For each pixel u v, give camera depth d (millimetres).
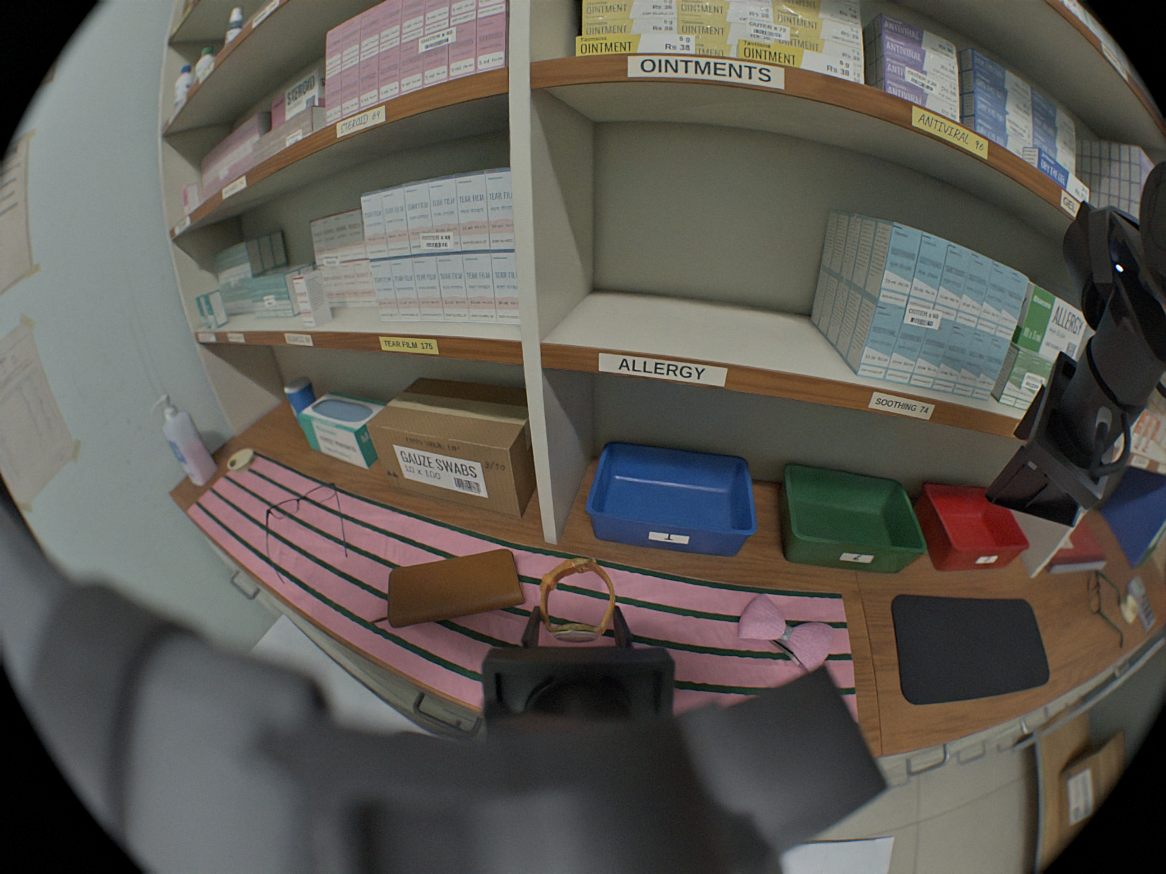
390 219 337
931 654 283
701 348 325
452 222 328
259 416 734
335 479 576
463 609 377
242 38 175
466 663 340
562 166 311
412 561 450
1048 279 259
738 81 181
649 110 305
